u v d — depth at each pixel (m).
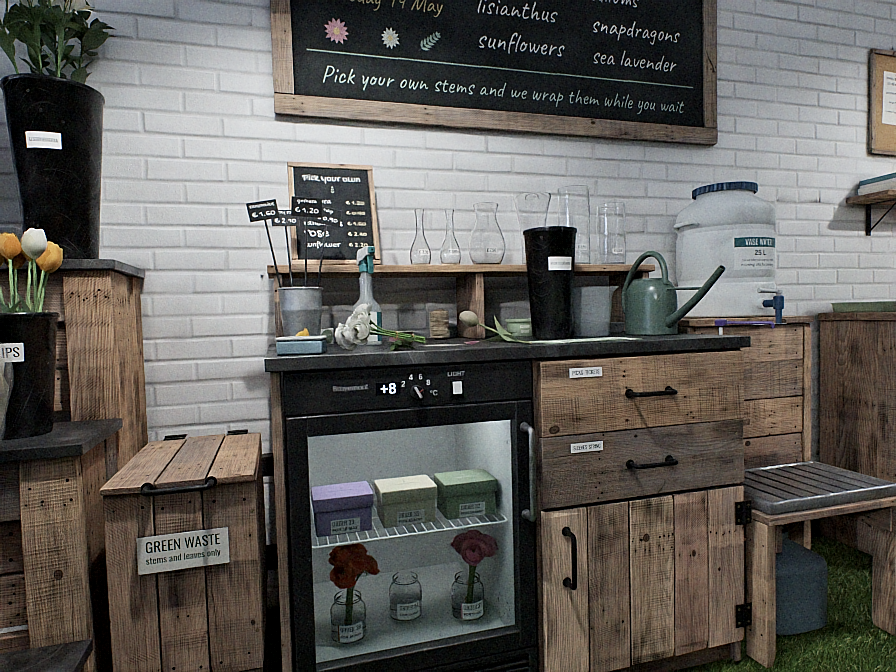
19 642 1.043
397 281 1.793
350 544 1.337
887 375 2.024
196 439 1.433
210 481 1.065
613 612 1.365
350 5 1.706
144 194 1.582
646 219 2.043
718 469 1.435
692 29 2.049
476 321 1.528
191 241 1.620
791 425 1.833
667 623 1.410
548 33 1.891
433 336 1.678
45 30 1.428
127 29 1.554
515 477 1.294
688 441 1.407
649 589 1.391
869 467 2.099
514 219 1.896
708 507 1.434
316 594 1.580
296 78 1.669
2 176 1.488
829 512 1.490
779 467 1.772
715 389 1.424
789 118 2.207
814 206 2.258
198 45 1.608
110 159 1.555
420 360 1.202
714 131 2.078
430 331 1.691
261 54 1.656
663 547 1.398
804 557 1.641
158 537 1.068
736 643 1.499
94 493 1.123
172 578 1.083
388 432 1.688
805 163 2.236
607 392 1.337
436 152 1.814
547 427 1.295
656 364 1.372
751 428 1.788
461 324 1.782
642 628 1.389
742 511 1.459
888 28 2.333
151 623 1.076
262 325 1.684
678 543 1.410
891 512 1.569
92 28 1.438
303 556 1.157
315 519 1.291
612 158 1.991
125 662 1.065
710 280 1.425
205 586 1.104
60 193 1.320
